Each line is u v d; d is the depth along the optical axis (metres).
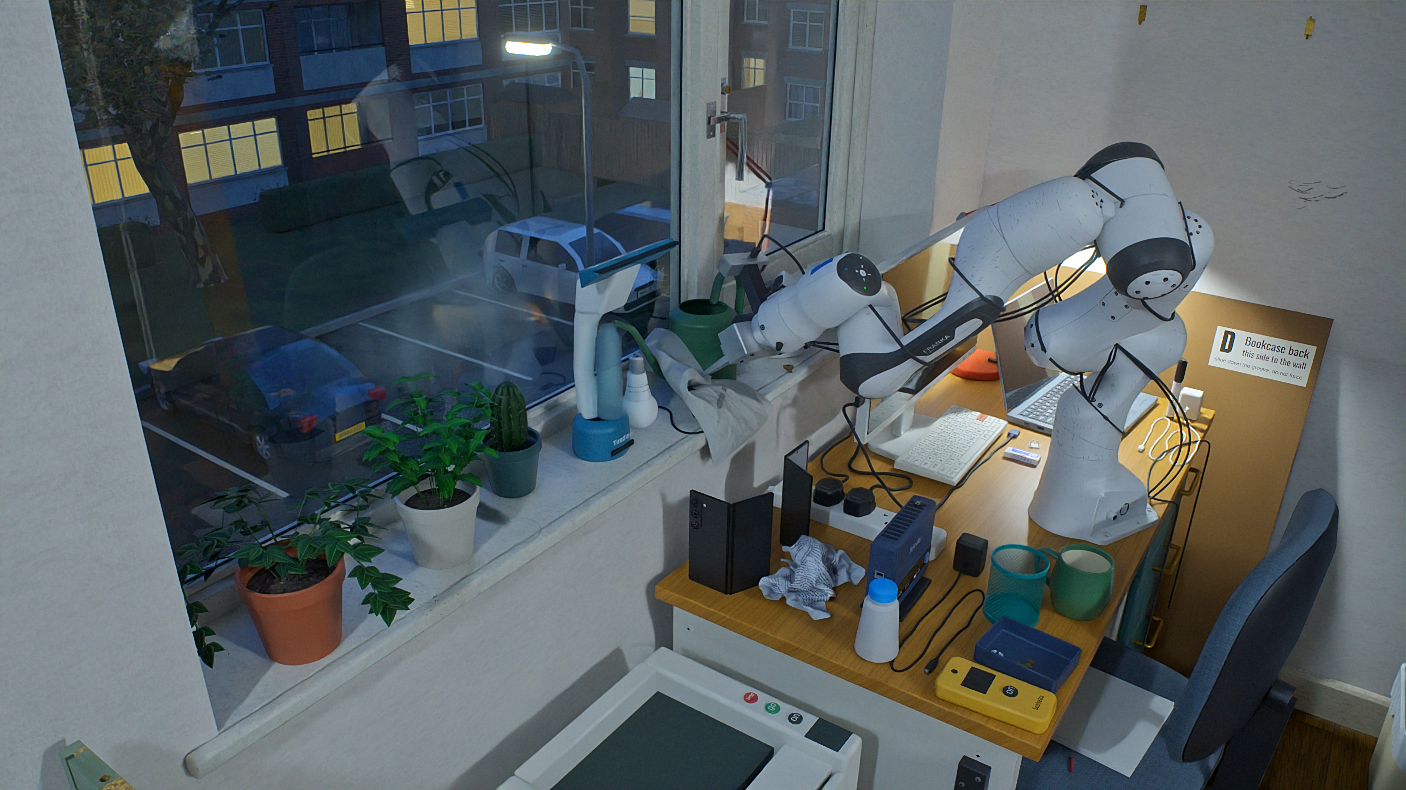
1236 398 2.213
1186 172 2.140
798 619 1.483
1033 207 1.287
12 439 0.745
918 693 1.342
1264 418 2.190
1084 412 1.621
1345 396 2.107
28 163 0.707
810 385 1.889
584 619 1.457
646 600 1.589
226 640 1.096
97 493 0.812
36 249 0.726
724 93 1.710
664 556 1.601
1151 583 2.144
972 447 1.924
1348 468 2.151
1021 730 1.280
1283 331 2.128
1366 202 1.966
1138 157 1.310
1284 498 2.250
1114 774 1.570
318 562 1.089
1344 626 2.265
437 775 1.267
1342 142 1.955
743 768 1.320
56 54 0.703
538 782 1.257
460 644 1.242
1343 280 2.037
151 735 0.908
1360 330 2.049
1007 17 2.240
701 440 1.566
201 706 0.947
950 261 1.370
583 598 1.441
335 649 1.088
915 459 1.868
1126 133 2.182
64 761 0.809
